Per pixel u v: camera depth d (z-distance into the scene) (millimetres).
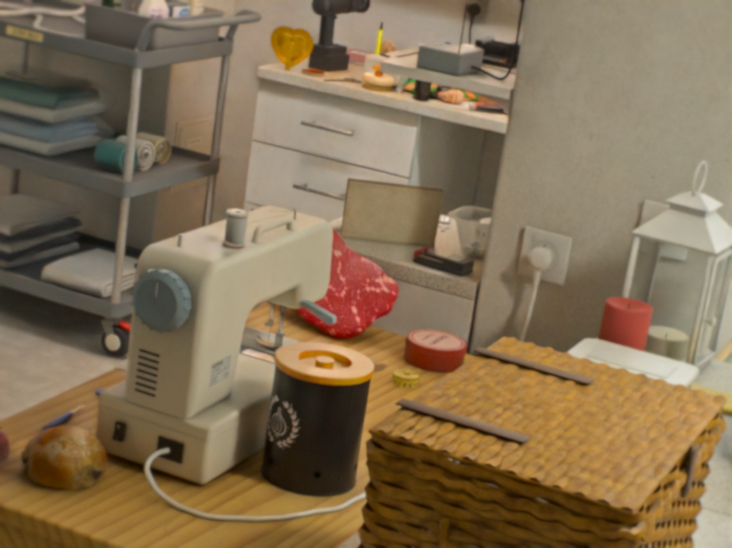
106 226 5078
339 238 2818
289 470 2041
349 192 2868
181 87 4935
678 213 2373
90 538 1854
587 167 2598
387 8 4898
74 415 2186
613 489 1437
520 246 2677
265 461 2074
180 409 1999
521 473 1442
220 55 4638
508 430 1525
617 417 1614
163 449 2009
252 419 2092
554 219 2641
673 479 1509
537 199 2646
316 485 2042
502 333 2726
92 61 4965
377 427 1497
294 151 4482
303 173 4485
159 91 4886
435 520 1482
